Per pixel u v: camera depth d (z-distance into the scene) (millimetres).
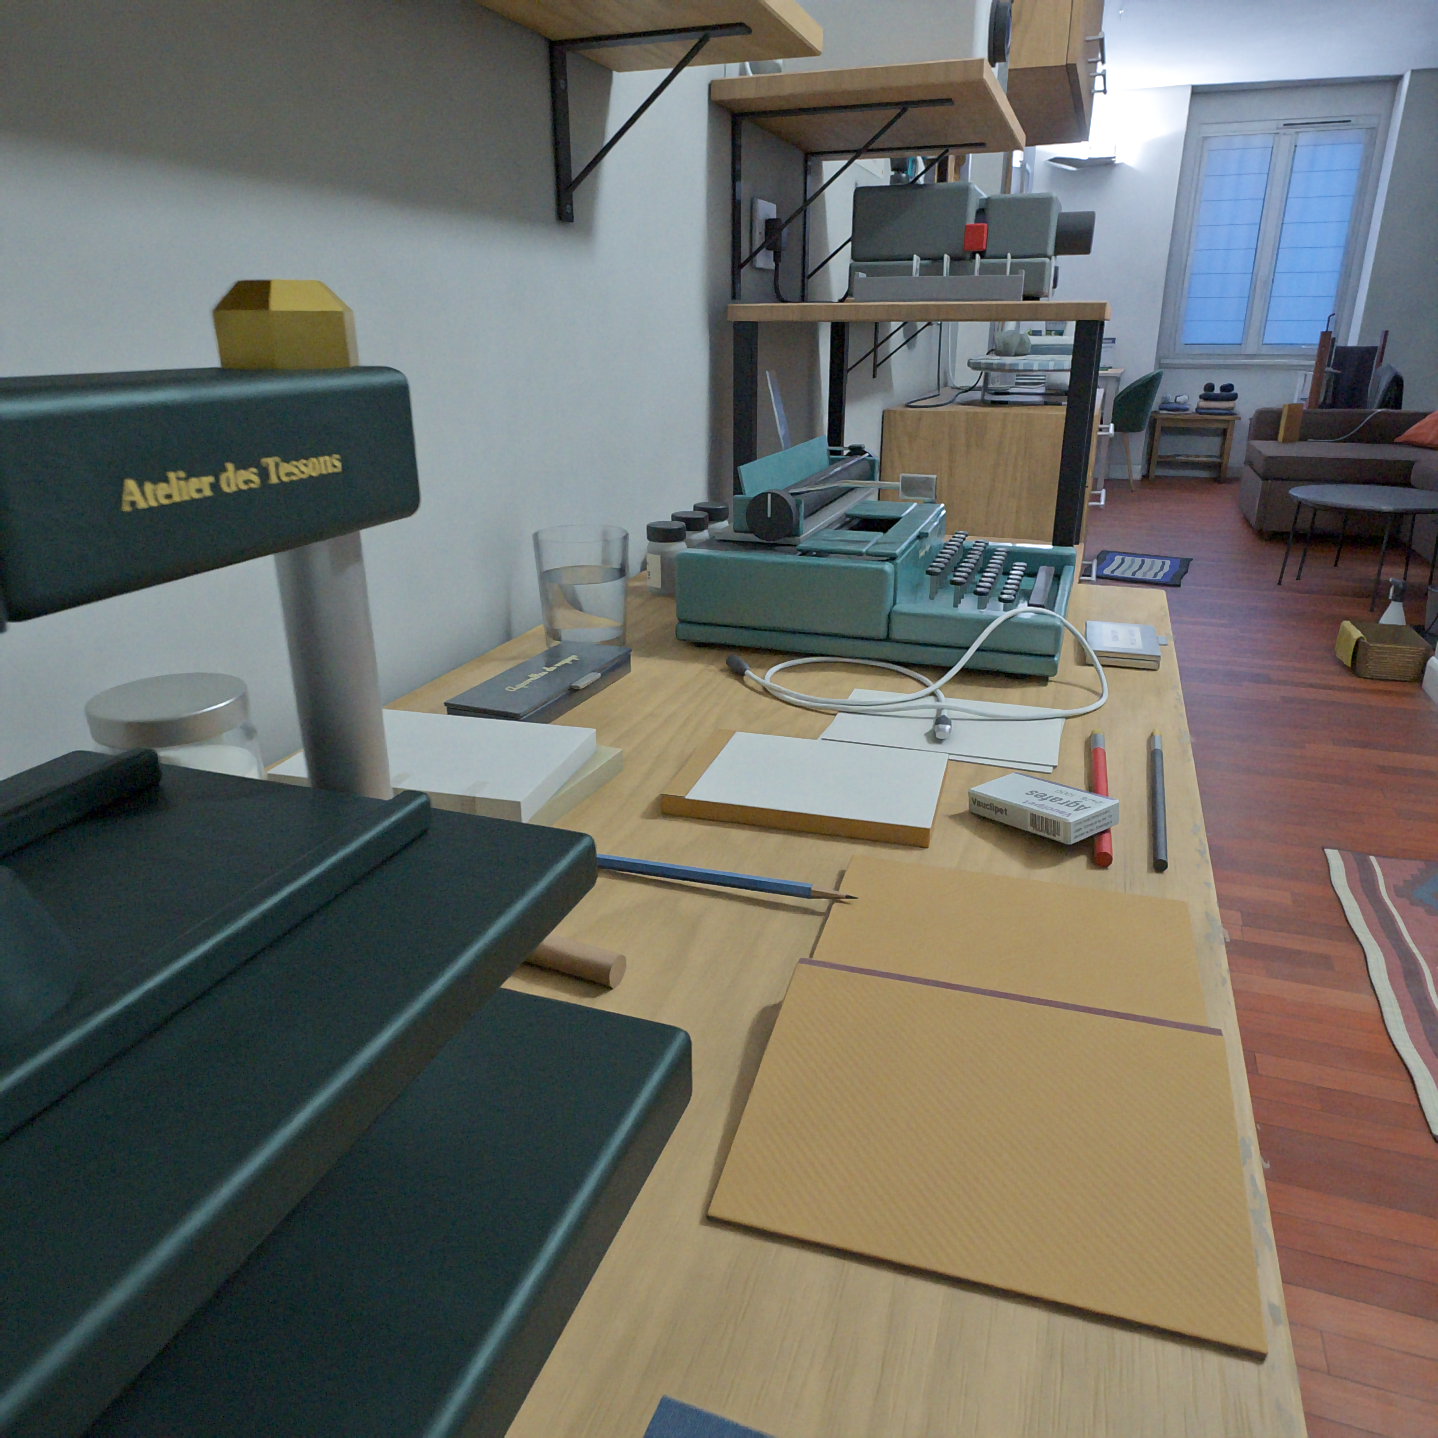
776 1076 365
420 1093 327
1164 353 7429
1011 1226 311
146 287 543
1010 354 2589
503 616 914
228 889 271
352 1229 278
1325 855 2186
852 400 2056
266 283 285
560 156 905
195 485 242
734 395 1315
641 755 668
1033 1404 266
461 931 252
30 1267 162
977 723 713
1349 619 3928
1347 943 1875
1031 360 2353
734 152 1296
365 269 698
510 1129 313
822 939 459
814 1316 290
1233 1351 280
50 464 208
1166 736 696
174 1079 203
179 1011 223
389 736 620
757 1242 313
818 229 1697
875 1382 272
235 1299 258
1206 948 460
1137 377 7268
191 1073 204
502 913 260
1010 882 499
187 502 240
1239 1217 310
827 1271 303
